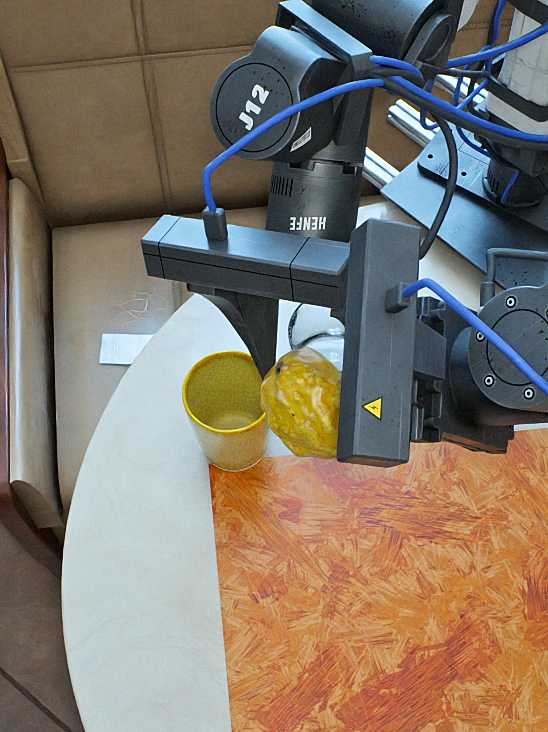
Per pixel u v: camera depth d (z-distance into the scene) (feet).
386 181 3.973
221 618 3.372
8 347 4.537
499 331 1.785
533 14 3.028
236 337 3.788
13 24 4.267
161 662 3.318
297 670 3.298
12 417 4.402
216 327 3.807
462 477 3.551
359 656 3.313
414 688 3.269
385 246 1.950
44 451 4.553
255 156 2.124
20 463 4.312
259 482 3.557
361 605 3.379
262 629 3.353
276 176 2.361
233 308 2.459
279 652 3.322
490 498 3.519
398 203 3.907
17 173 4.876
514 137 2.327
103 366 4.790
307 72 2.065
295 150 2.149
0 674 5.729
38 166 4.910
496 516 3.493
